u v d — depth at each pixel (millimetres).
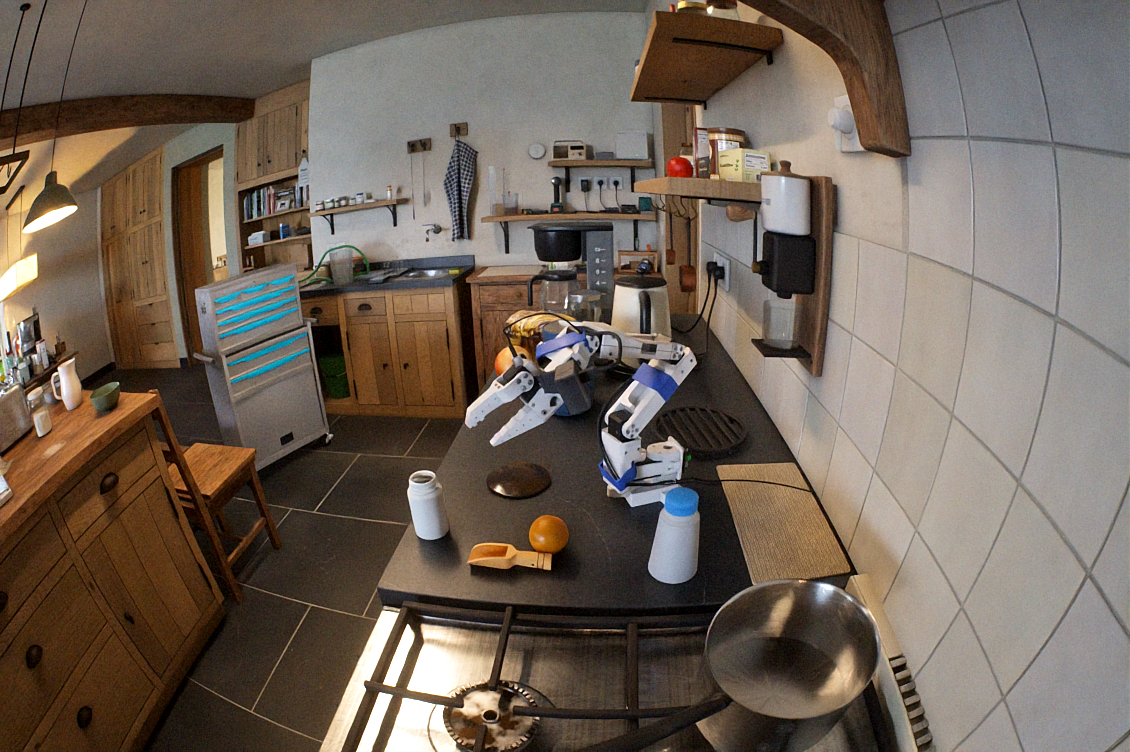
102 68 1143
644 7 2494
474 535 668
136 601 947
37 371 2157
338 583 1765
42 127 996
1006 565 219
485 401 575
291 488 2404
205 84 2449
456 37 2784
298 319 2613
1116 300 99
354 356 3119
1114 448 103
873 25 312
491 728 390
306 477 2515
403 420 3186
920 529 382
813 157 662
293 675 1281
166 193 3801
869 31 318
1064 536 149
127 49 1160
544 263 3328
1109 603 72
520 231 3265
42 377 2285
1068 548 140
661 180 845
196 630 1223
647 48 847
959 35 193
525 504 736
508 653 514
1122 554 73
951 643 268
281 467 2605
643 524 678
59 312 3452
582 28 2702
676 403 1049
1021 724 110
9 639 298
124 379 4296
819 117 603
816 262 657
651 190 1031
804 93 635
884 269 477
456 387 3123
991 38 149
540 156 3042
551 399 622
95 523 838
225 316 2163
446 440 2923
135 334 4473
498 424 988
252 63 2458
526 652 516
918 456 406
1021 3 84
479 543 651
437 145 3092
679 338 1479
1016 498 225
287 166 3672
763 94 839
